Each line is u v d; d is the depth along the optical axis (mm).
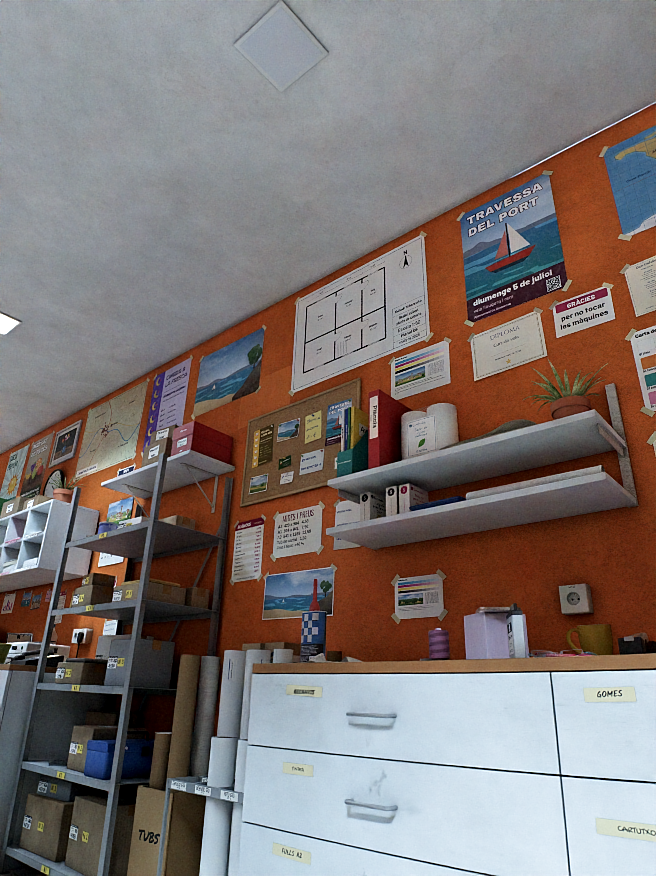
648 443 1799
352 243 2957
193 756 2300
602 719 1108
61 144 2440
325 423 2783
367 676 1483
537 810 1126
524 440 1798
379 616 2234
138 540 3049
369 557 2360
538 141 2374
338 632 2335
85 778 2363
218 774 1966
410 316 2664
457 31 1980
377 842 1314
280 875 1447
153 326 3673
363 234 2896
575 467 1930
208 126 2353
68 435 4754
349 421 2310
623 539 1756
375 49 2048
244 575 2809
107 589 3014
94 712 2959
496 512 1849
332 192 2657
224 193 2676
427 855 1232
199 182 2620
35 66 2121
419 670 1395
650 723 1054
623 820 1028
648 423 1821
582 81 2127
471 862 1170
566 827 1084
